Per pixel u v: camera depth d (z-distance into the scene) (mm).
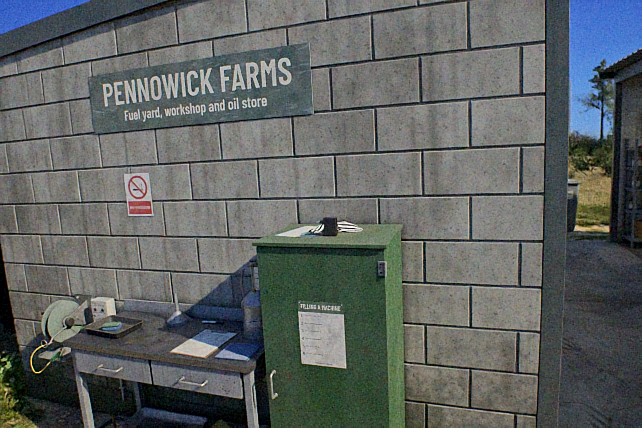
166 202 2619
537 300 2022
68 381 3171
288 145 2304
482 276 2087
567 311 4508
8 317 4884
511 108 1930
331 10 2118
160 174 2599
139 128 2591
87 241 2878
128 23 2507
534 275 2009
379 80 2098
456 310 2154
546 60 1854
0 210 3120
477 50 1943
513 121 1936
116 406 3044
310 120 2243
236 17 2284
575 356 3548
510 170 1972
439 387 2245
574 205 8330
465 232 2081
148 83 2521
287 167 2326
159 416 2750
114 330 2467
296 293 1888
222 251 2542
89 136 2733
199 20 2356
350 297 1809
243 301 2300
